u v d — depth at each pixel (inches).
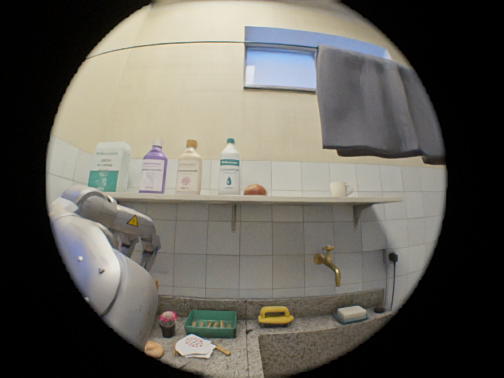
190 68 38.34
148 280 5.20
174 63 38.57
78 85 25.05
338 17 44.70
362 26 44.64
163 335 20.94
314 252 31.11
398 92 14.10
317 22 43.38
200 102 36.52
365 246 31.53
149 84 37.21
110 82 33.97
